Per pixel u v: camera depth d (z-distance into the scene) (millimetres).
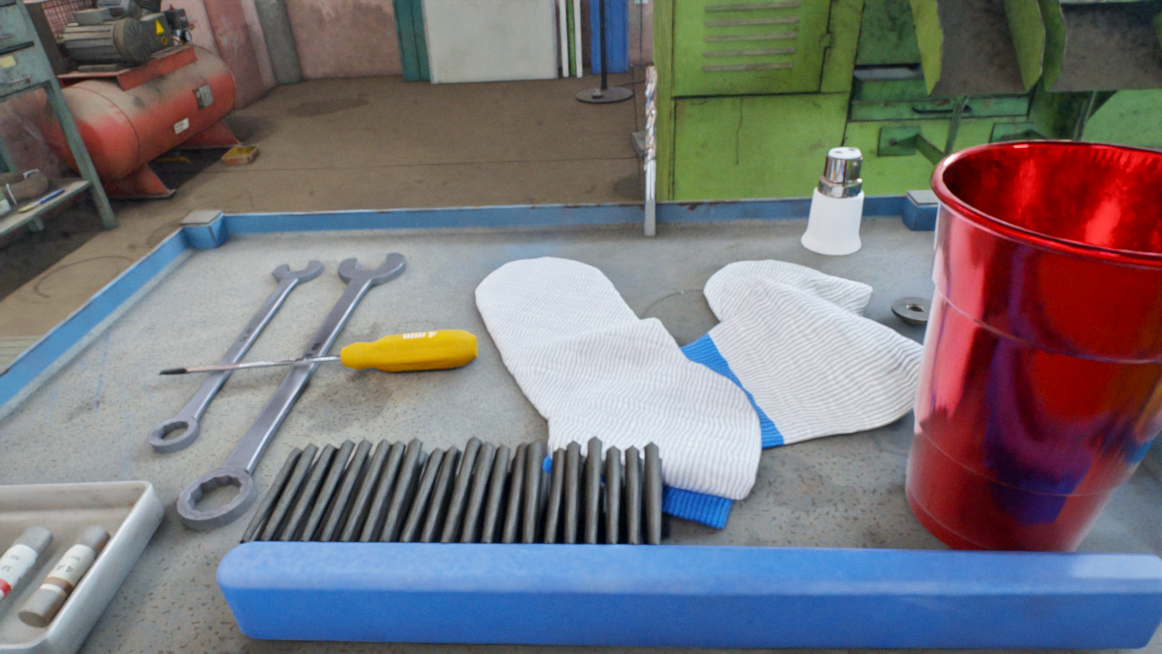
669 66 1756
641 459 267
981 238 196
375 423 337
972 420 223
